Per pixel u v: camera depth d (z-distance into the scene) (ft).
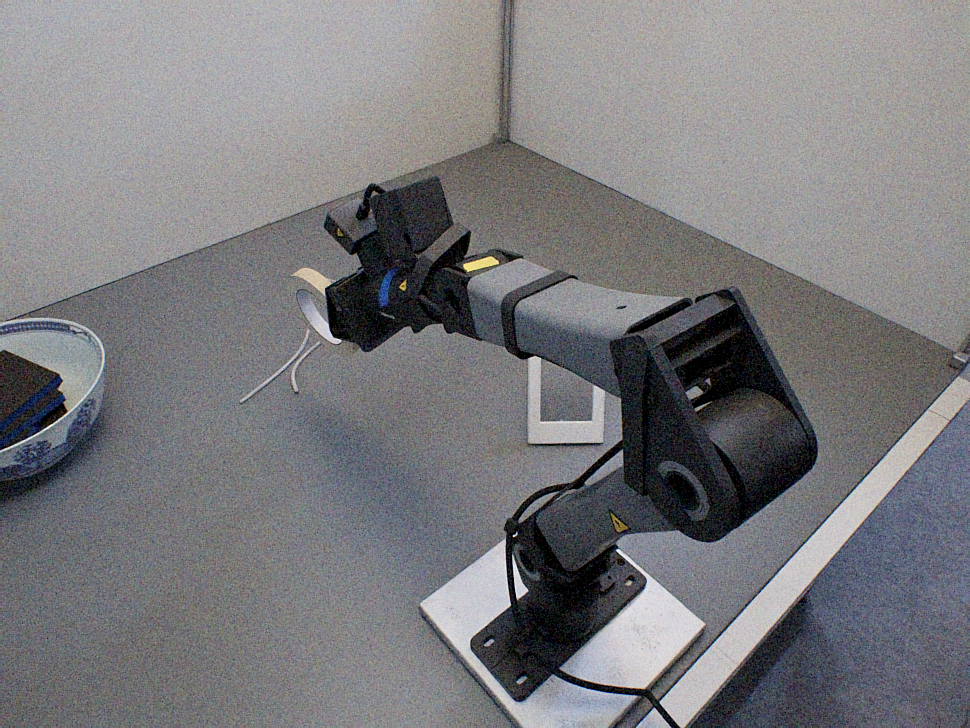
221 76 3.598
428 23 4.269
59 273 3.568
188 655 2.193
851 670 4.443
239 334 3.434
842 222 3.491
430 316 2.010
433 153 4.851
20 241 3.364
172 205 3.784
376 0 3.957
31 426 2.695
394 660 2.183
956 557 5.080
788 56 3.331
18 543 2.508
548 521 1.828
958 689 4.349
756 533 2.546
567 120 4.657
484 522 2.583
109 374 3.207
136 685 2.121
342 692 2.107
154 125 3.502
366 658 2.188
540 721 1.993
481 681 2.099
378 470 2.773
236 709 2.068
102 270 3.711
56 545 2.502
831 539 2.538
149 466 2.786
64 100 3.178
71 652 2.199
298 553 2.480
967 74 2.804
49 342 3.002
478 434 2.923
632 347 1.164
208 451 2.848
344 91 4.126
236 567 2.436
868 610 4.761
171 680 2.133
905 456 2.844
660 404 1.169
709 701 2.218
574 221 4.289
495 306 1.586
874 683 4.379
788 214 3.703
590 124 4.513
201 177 3.811
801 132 3.448
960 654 4.522
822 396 3.101
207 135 3.711
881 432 2.933
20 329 2.966
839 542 2.528
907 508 5.417
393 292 2.061
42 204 3.344
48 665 2.167
